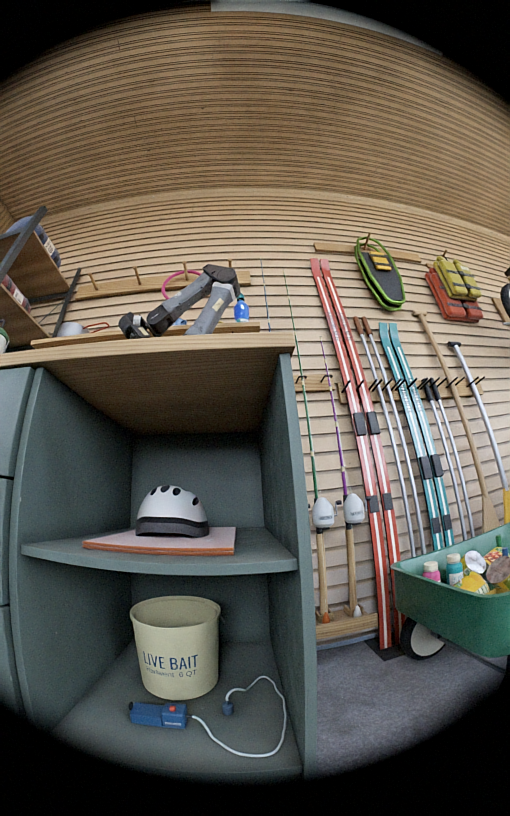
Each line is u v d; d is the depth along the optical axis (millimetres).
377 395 1025
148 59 788
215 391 618
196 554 399
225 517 849
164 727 286
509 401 1051
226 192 1665
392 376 1090
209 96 1045
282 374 453
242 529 785
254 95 1051
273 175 1573
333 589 765
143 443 945
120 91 932
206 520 581
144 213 1586
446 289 1204
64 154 1212
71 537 488
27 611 298
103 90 900
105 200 1621
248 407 730
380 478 853
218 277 762
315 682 257
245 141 1336
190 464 919
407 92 903
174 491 564
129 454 895
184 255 1383
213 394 634
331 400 968
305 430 992
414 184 1516
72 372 490
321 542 772
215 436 961
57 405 501
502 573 367
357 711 348
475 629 273
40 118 932
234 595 744
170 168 1476
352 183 1598
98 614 512
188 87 980
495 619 248
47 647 306
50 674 280
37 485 410
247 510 859
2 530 319
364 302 1258
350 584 719
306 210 1593
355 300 1263
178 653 425
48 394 471
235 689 379
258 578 768
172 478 898
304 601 313
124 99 986
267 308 1122
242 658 573
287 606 414
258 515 853
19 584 303
